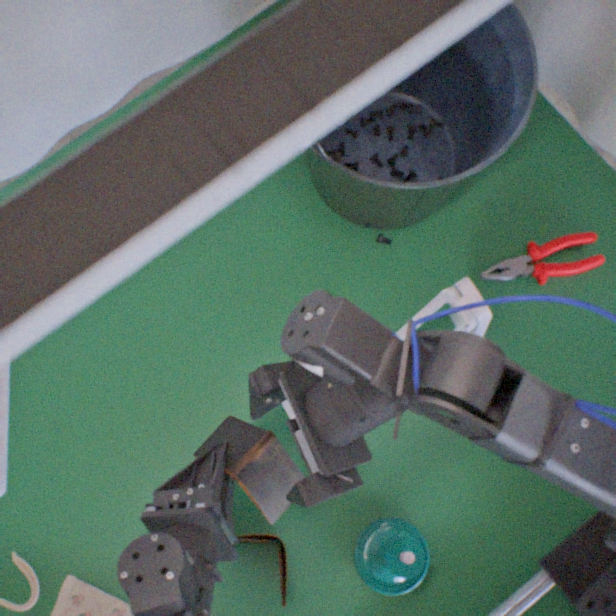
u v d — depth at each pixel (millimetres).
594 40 1056
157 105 232
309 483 689
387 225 1114
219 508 772
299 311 631
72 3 964
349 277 1125
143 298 1121
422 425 1077
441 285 1121
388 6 239
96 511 1055
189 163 228
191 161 228
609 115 1104
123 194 226
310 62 235
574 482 586
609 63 1051
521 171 1159
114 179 227
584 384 1087
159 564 657
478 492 1056
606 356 1096
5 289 220
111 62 1110
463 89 1092
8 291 220
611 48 1035
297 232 1141
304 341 600
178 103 233
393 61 236
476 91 1067
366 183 940
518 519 1048
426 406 578
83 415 1085
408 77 1145
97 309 1118
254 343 1105
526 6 1107
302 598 1028
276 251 1135
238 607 1026
